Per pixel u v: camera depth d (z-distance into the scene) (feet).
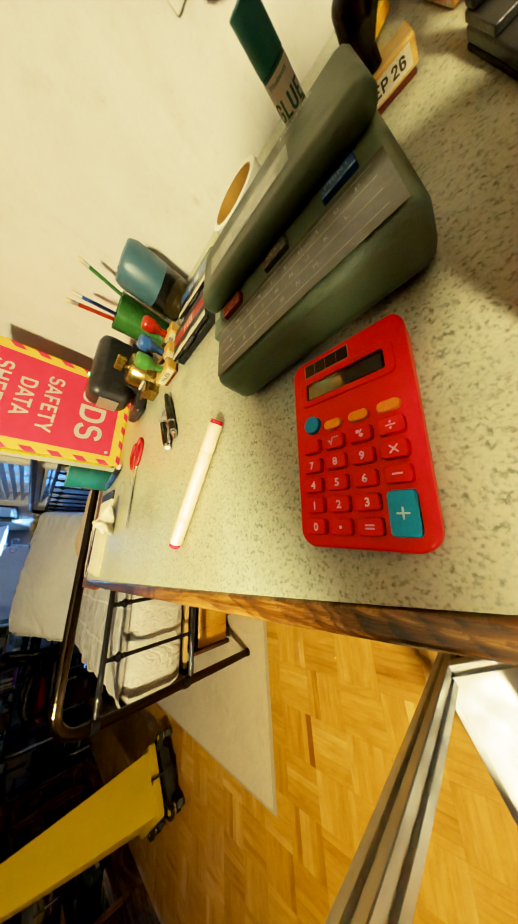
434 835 1.833
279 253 0.486
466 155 0.377
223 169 1.158
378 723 2.282
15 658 6.207
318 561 0.426
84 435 1.806
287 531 0.493
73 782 6.724
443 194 0.393
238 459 0.680
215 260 0.621
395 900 0.632
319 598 0.410
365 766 2.279
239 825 3.154
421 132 0.451
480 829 1.671
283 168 0.446
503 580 0.255
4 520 8.209
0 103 0.912
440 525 0.285
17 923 4.352
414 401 0.323
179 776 4.285
